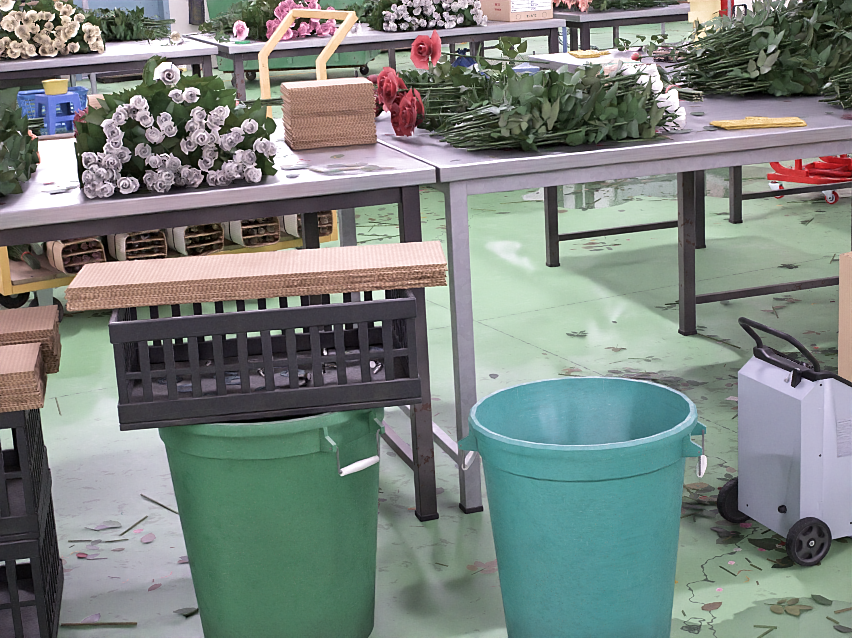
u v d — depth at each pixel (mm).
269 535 2684
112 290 2649
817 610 2891
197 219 3130
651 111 3436
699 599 2966
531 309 5229
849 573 3042
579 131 3382
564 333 4907
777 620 2860
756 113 3777
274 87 13140
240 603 2744
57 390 4590
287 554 2700
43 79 14704
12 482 3053
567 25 8064
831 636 2786
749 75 4028
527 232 6509
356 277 2669
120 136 3041
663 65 5065
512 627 2758
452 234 3299
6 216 2976
